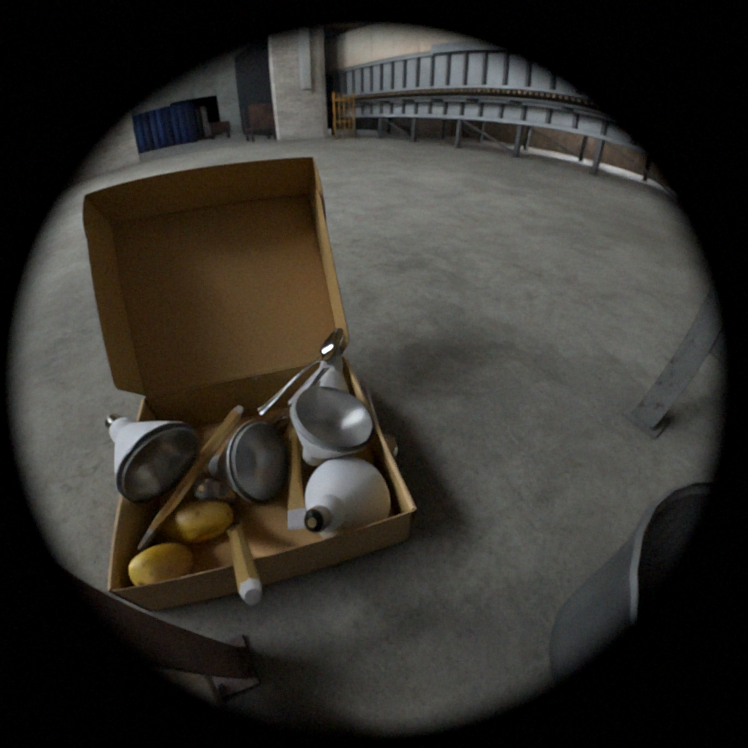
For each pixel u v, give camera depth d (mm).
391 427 578
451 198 1993
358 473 400
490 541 425
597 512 447
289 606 366
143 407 489
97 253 410
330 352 531
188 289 506
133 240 477
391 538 404
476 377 680
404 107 6188
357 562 407
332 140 6873
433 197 2003
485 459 526
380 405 620
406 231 1435
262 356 543
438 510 461
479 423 585
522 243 1344
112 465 510
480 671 310
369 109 7196
